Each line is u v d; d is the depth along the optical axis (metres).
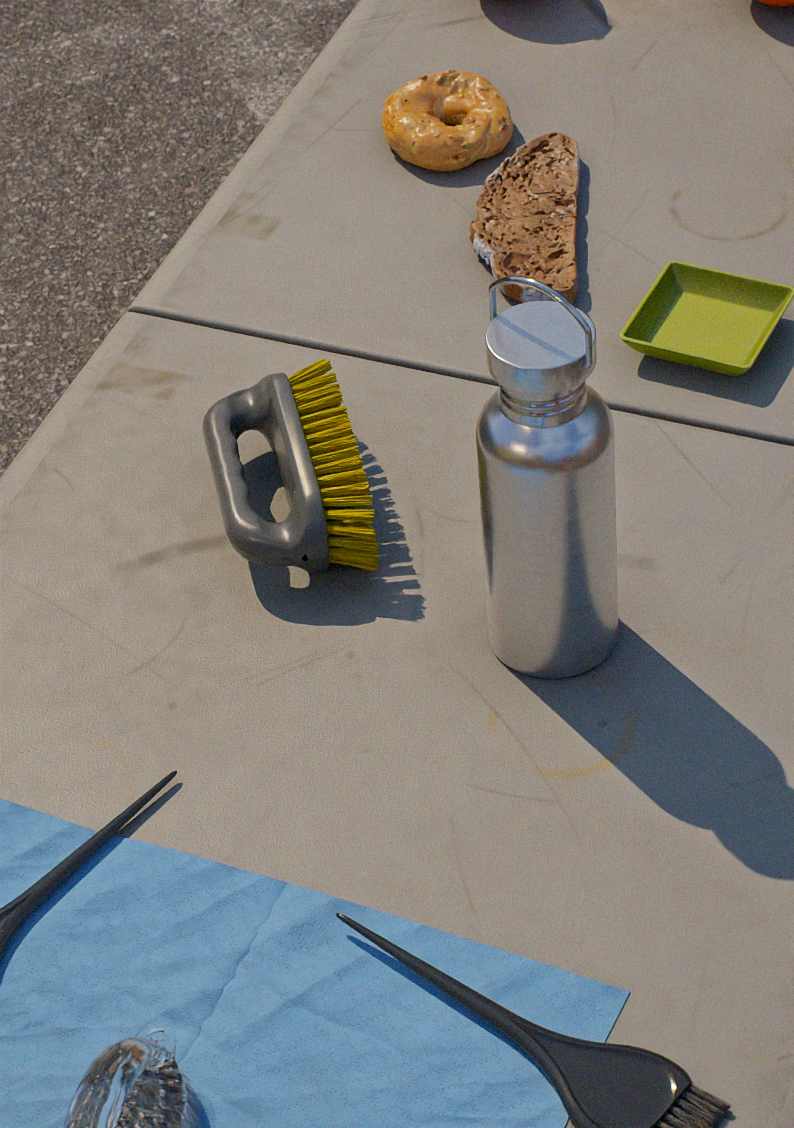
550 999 1.389
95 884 1.476
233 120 3.318
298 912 1.447
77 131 3.335
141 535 1.676
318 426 1.652
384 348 1.783
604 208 1.868
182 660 1.594
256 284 1.847
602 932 1.417
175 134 3.309
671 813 1.471
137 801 1.507
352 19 2.075
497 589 1.526
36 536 1.685
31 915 1.464
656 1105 1.329
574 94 1.971
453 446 1.706
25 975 1.435
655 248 1.830
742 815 1.465
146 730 1.556
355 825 1.488
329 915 1.443
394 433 1.721
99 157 3.290
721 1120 1.327
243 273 1.857
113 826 1.496
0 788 1.535
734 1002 1.377
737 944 1.403
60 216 3.210
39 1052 1.398
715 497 1.647
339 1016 1.395
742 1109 1.330
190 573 1.647
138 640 1.610
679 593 1.591
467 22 2.054
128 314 1.839
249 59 3.412
